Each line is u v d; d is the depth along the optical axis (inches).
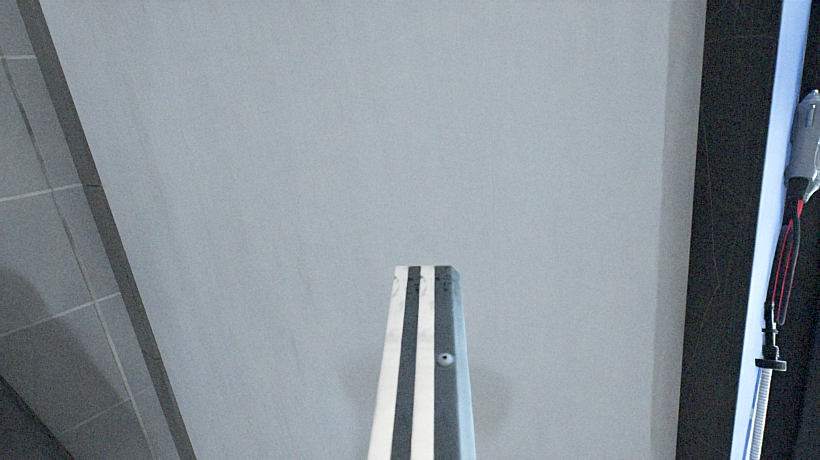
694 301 7.19
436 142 10.34
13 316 28.40
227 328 22.40
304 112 13.11
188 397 31.22
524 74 8.49
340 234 13.84
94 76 23.42
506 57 8.61
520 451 11.71
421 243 11.68
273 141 14.62
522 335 10.47
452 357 3.03
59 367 30.52
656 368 8.62
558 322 9.72
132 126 22.17
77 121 27.31
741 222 6.45
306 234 15.07
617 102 7.59
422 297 3.63
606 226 8.38
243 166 16.37
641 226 7.97
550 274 9.48
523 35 8.27
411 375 2.91
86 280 31.16
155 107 19.72
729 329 6.99
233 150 16.48
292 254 16.07
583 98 7.93
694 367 7.52
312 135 13.21
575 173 8.45
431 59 9.72
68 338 30.73
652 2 6.84
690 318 7.32
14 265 28.17
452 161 10.21
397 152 11.22
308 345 17.44
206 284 22.38
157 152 21.15
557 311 9.65
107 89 22.80
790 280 12.80
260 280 18.37
